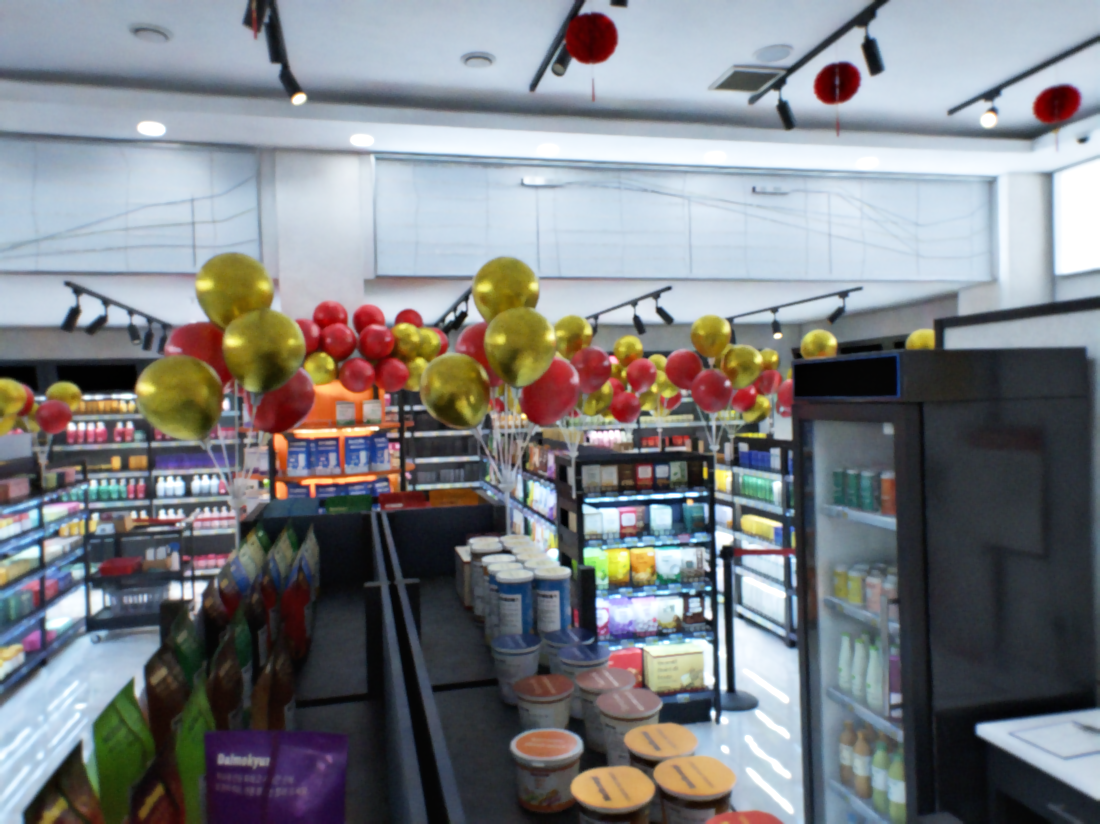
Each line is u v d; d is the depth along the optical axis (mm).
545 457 5145
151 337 7597
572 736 1128
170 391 2150
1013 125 6126
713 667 4449
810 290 7063
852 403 2549
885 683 2290
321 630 1952
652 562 4408
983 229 6852
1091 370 2442
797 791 3700
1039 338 2618
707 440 7835
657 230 6172
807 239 6474
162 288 5897
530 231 5940
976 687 2316
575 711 1372
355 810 1092
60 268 5217
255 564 2011
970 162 6363
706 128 5575
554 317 8783
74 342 8581
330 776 815
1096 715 2298
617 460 4302
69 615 7268
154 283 5653
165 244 5360
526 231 5933
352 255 5603
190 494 8470
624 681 1251
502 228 5891
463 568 2112
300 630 1667
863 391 2436
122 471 8419
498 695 1491
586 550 4491
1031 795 2078
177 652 1255
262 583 1646
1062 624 2383
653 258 6165
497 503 2608
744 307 8316
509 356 2334
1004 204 6721
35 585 6018
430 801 852
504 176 5893
